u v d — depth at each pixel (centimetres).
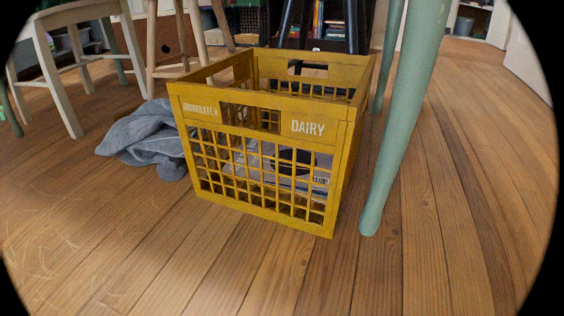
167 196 59.8
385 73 86.0
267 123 86.2
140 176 66.5
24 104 94.4
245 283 41.8
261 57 67.1
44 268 42.6
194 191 61.2
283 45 72.6
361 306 37.9
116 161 72.7
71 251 46.4
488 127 86.9
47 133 90.4
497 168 66.0
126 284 41.2
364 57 56.3
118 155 75.4
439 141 78.6
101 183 64.2
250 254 46.4
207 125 44.7
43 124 97.9
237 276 42.8
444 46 227.9
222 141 72.0
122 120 68.6
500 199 55.8
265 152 66.0
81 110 108.0
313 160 39.8
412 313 36.4
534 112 101.3
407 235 48.9
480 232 48.2
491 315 34.1
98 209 56.2
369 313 36.9
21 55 152.1
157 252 46.9
